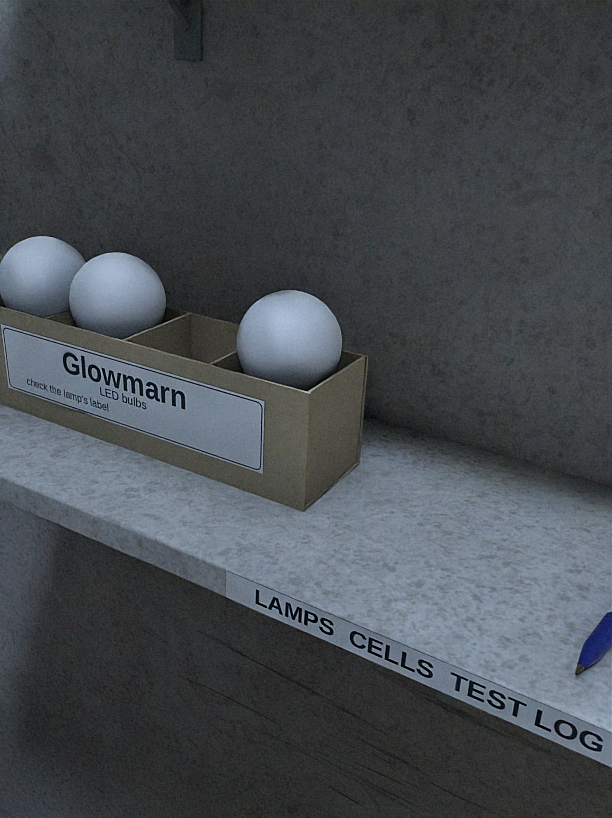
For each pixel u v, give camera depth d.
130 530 0.430
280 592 0.387
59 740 0.943
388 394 0.554
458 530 0.441
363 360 0.472
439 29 0.456
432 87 0.468
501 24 0.438
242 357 0.446
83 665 0.865
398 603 0.382
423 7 0.456
